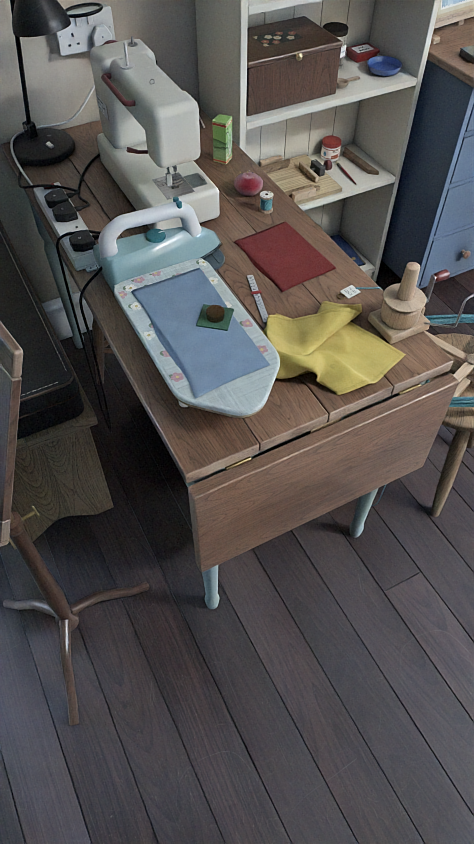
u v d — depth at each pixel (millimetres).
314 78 1738
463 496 1886
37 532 1768
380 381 1171
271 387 1073
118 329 1256
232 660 1590
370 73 1888
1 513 761
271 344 1130
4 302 1493
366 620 1653
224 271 1367
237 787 1418
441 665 1583
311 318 1253
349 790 1415
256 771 1438
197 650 1605
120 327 1259
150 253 1285
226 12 1543
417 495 1888
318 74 1735
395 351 1217
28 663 1585
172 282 1228
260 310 1286
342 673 1571
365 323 1267
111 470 1942
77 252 1353
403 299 1190
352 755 1458
